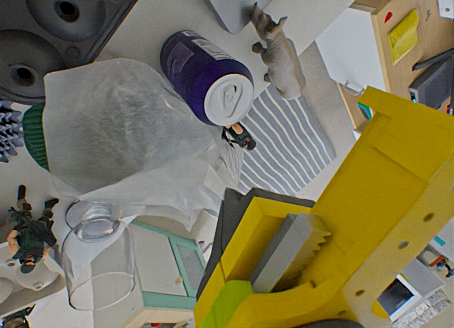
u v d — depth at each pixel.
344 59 1.093
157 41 0.275
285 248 0.084
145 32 0.265
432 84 1.000
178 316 1.149
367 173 0.074
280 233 0.102
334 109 1.623
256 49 0.316
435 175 0.058
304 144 1.688
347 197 0.079
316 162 1.868
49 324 1.649
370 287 0.077
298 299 0.079
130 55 0.271
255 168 1.617
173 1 0.260
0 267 0.320
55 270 0.328
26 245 0.253
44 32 0.198
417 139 0.062
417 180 0.062
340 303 0.078
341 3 0.343
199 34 0.289
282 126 1.502
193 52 0.224
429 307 3.307
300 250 0.079
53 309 1.582
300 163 1.789
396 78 0.950
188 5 0.267
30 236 0.262
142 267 1.172
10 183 0.295
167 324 1.216
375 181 0.071
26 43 0.189
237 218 0.121
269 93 1.321
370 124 0.083
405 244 0.071
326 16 0.345
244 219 0.110
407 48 0.869
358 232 0.072
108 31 0.215
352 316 0.084
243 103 0.219
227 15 0.271
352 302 0.079
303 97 1.433
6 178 0.290
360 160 0.077
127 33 0.259
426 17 0.833
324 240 0.079
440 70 0.967
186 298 1.247
